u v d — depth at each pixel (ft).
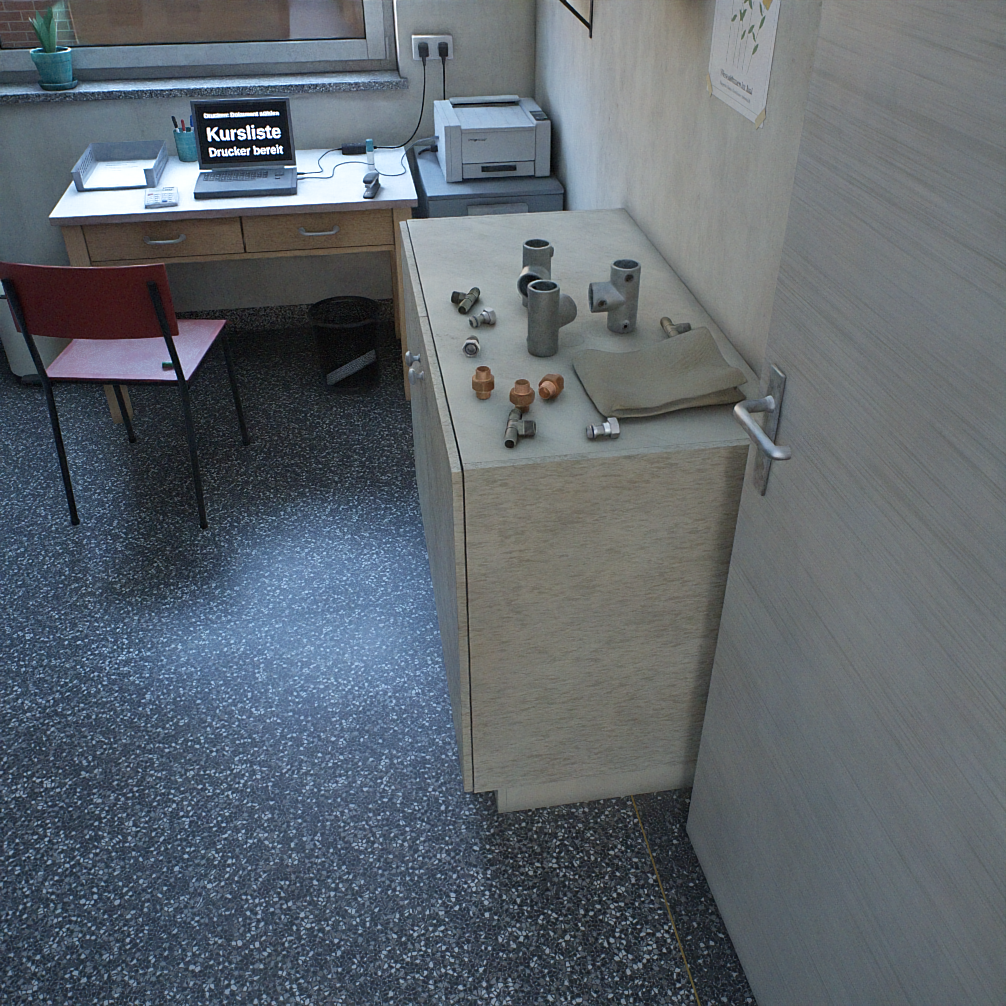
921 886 3.761
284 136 10.701
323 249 10.430
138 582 8.849
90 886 6.333
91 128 11.466
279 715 7.539
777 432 4.556
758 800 5.302
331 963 5.908
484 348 6.278
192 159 11.241
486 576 5.551
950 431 3.259
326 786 6.987
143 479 10.226
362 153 11.514
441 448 5.692
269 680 7.845
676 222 7.211
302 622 8.410
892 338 3.534
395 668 7.956
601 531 5.500
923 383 3.378
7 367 12.307
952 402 3.231
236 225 10.125
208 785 6.994
